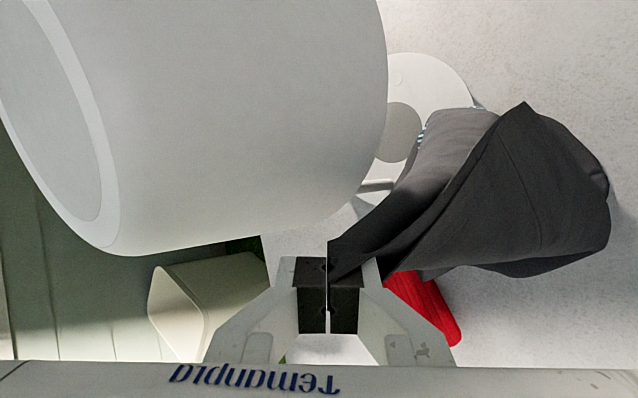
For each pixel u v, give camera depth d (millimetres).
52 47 95
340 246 106
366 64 138
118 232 119
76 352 1236
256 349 68
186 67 98
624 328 293
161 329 1405
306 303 91
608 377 54
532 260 319
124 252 133
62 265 1271
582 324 311
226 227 142
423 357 66
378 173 411
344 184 167
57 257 1266
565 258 305
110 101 91
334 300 91
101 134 95
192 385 53
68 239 1307
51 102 111
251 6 109
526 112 285
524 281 337
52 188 150
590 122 299
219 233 145
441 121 283
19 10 99
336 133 141
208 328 1227
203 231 136
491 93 346
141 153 98
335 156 148
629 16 280
